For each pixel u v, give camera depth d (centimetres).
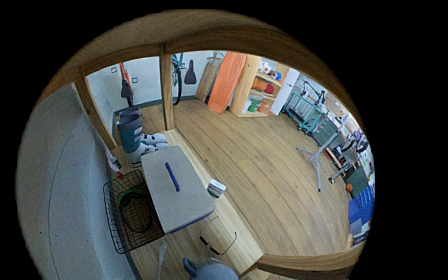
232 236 46.4
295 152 127.8
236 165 96.5
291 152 125.0
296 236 65.2
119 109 129.1
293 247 60.5
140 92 125.0
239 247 43.8
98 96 64.0
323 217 75.1
